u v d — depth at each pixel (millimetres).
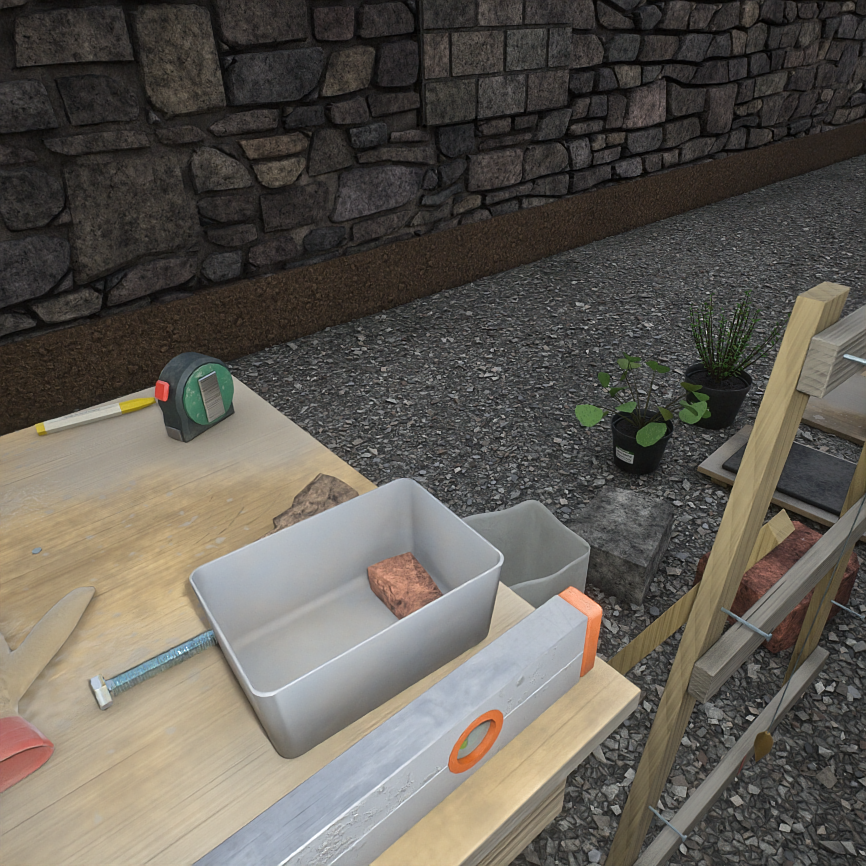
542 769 347
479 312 2855
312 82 2305
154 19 1935
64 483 584
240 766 353
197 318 2366
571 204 3443
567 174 3373
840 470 1693
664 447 1760
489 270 3242
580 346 2526
